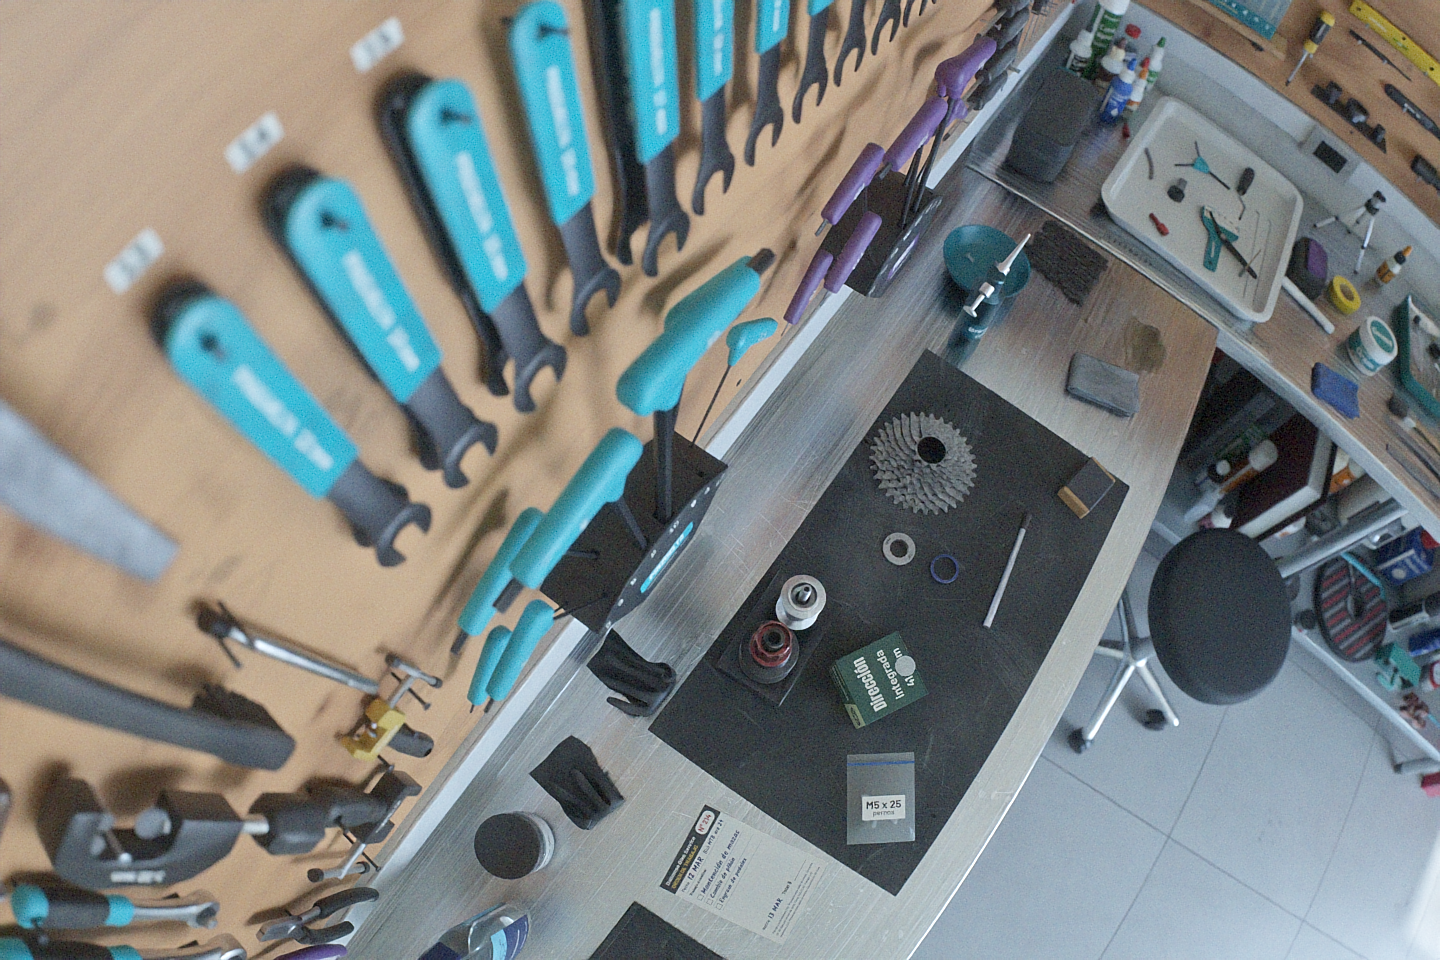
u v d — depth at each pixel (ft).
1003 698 2.695
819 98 1.470
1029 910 4.835
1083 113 3.490
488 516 1.479
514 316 1.005
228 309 0.572
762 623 2.505
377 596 1.257
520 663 1.540
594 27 0.849
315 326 0.794
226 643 0.926
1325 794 5.013
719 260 1.740
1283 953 4.485
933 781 2.585
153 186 0.497
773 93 1.290
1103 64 3.759
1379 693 4.584
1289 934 4.548
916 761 2.613
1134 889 4.847
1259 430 5.015
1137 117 3.958
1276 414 5.573
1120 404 3.124
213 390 0.604
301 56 0.553
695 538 2.928
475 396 1.196
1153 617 4.033
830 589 2.850
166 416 0.652
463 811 2.459
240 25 0.473
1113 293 3.407
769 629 2.303
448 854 2.467
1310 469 4.226
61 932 0.747
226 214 0.591
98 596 0.660
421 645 1.522
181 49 0.438
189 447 0.705
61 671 0.514
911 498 2.966
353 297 0.712
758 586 2.852
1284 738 5.238
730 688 2.712
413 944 2.326
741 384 2.514
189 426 0.690
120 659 0.731
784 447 3.070
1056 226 3.548
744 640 2.484
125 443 0.614
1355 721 5.246
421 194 0.781
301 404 0.728
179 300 0.567
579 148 0.922
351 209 0.639
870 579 2.865
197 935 1.183
